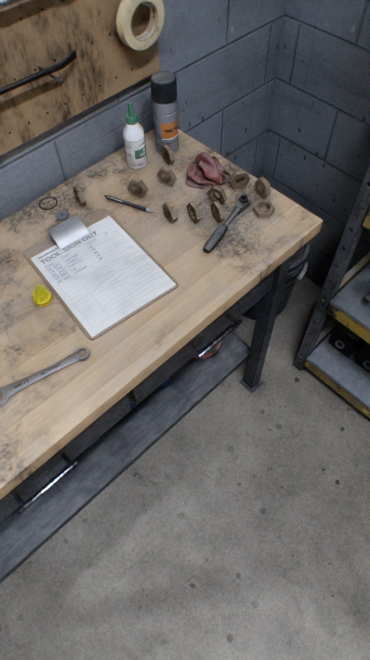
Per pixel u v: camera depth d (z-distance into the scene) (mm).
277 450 1737
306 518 1607
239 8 1286
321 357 1804
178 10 1147
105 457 1537
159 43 1170
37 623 1458
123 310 992
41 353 946
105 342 956
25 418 872
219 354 1731
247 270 1046
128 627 1448
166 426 1589
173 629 1442
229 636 1429
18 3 857
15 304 1012
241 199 1137
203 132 1517
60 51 976
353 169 1603
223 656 1401
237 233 1106
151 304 1003
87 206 1167
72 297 1013
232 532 1590
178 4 1136
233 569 1529
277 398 1847
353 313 1455
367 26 1272
